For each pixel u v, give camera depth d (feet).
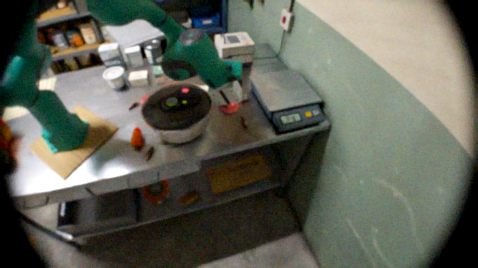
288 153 4.698
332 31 2.646
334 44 2.670
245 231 4.730
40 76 1.913
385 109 2.144
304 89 3.202
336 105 2.895
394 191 2.199
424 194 1.838
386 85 2.071
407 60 1.786
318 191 3.797
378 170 2.385
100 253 4.173
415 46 1.677
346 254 3.258
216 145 2.711
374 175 2.458
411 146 1.919
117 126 2.831
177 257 4.286
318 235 4.083
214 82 2.103
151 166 2.465
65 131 2.346
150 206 4.223
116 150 2.579
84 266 3.944
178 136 2.400
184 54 1.832
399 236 2.187
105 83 3.417
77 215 3.916
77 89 3.295
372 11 2.010
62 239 3.597
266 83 3.251
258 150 5.274
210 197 4.429
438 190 1.686
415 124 1.840
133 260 4.164
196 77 3.620
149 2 1.716
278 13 3.832
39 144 2.515
